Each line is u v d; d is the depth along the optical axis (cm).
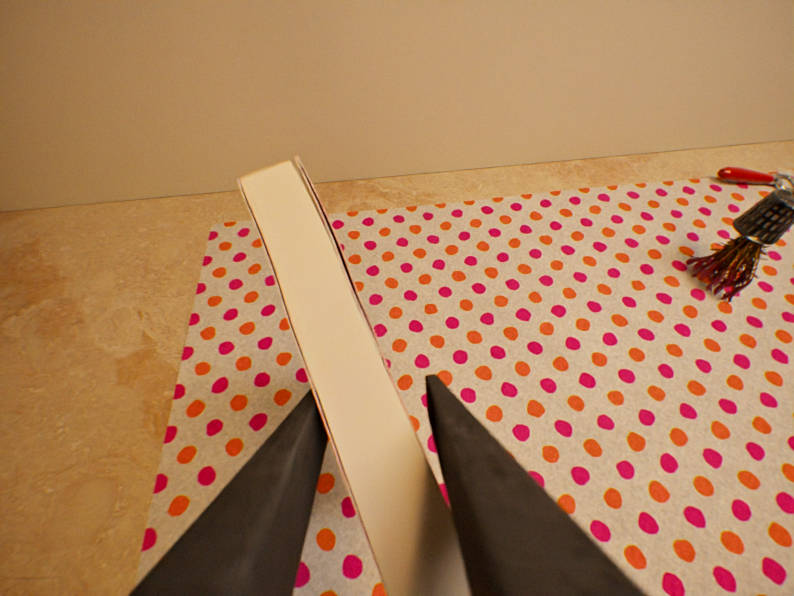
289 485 6.5
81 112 46.7
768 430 38.9
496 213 56.5
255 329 46.1
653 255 51.7
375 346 9.7
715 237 53.4
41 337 46.2
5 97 44.1
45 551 34.2
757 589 31.8
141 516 35.6
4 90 43.4
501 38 45.2
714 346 44.2
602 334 45.2
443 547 7.7
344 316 10.1
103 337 46.1
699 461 37.3
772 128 63.0
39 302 49.1
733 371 42.4
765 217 39.6
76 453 38.8
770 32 48.7
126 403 41.6
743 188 58.9
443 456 7.8
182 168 55.5
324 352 9.7
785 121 62.1
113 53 41.5
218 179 58.1
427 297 48.4
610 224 55.0
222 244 53.7
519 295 48.4
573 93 52.8
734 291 45.5
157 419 40.6
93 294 49.7
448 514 7.9
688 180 60.0
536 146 60.2
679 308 47.0
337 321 10.0
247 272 50.9
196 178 57.4
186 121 49.3
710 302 47.5
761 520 34.5
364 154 57.4
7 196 56.0
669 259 51.3
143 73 43.7
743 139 64.4
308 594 32.0
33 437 39.7
